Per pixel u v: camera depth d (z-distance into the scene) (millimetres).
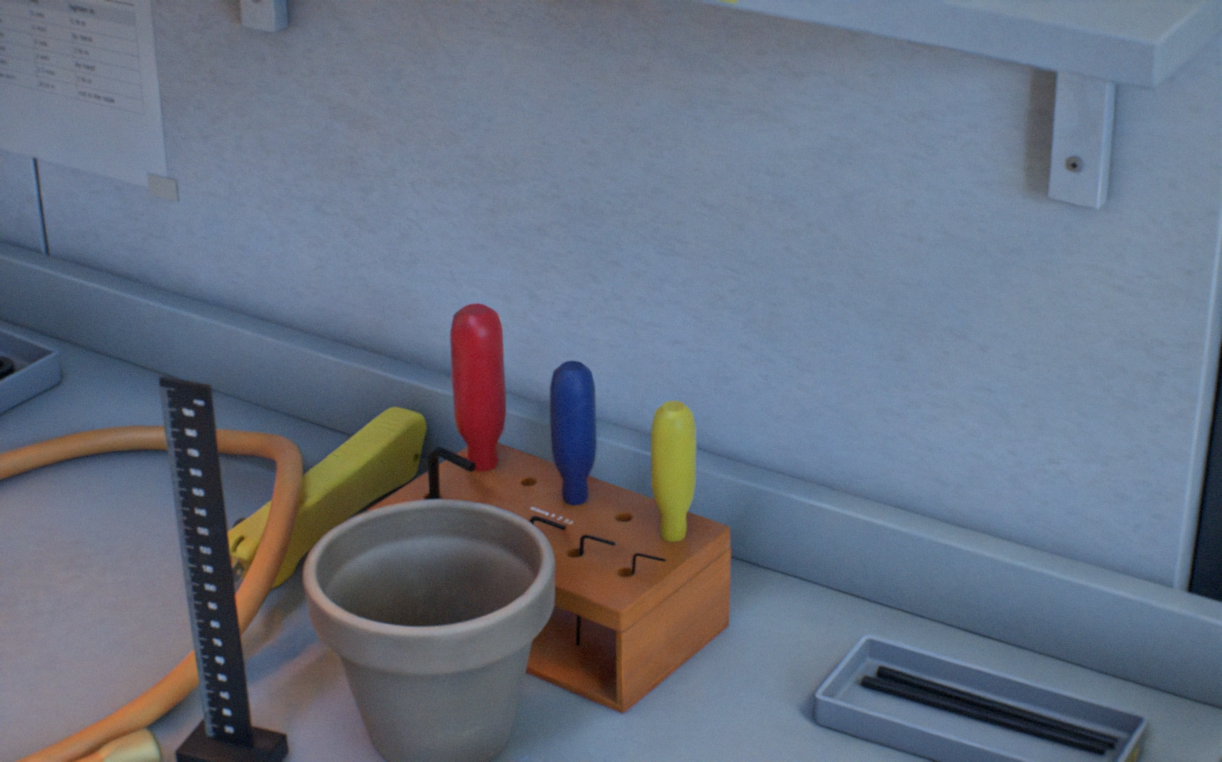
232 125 1281
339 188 1254
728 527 1091
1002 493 1094
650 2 1088
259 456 1243
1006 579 1084
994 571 1086
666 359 1176
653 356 1180
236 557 1130
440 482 1133
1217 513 1053
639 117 1120
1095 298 1020
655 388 1188
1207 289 986
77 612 1135
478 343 1101
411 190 1225
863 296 1091
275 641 1112
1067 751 1014
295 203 1278
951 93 1017
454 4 1155
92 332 1391
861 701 1054
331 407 1297
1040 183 1011
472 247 1218
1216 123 950
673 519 1074
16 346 1376
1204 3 754
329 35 1211
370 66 1204
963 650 1097
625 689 1049
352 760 1024
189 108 1294
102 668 1090
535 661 1086
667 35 1090
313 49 1222
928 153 1037
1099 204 986
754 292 1126
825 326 1111
